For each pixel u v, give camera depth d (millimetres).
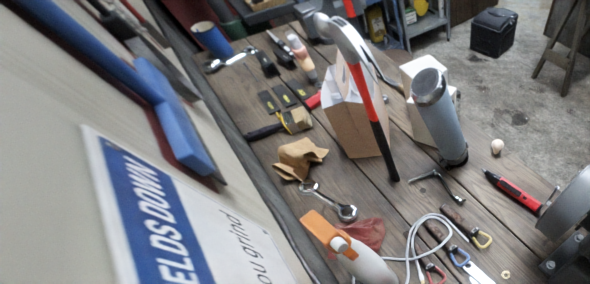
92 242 108
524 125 2029
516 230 552
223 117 641
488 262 518
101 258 107
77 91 170
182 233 159
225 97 760
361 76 371
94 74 204
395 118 719
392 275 438
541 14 2894
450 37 2651
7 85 125
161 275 123
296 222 549
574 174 1794
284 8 1050
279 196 579
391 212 573
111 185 135
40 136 122
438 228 529
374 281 383
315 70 827
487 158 650
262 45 895
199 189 226
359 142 602
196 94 399
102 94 194
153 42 458
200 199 208
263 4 1008
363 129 570
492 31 2267
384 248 531
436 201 587
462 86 2262
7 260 80
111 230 117
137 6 560
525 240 541
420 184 610
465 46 2571
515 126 2023
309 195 591
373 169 632
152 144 208
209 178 260
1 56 134
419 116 590
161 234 142
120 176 145
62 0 246
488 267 513
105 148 150
